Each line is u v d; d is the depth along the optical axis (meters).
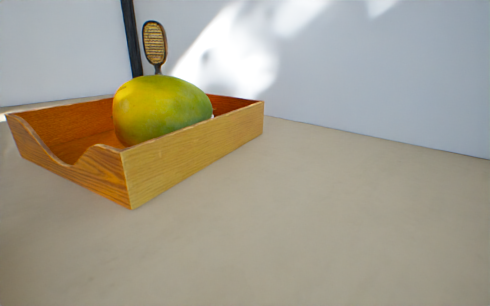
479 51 0.382
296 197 0.296
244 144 0.453
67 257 0.205
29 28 0.666
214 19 0.656
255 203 0.282
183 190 0.304
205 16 0.671
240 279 0.189
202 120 0.377
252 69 0.636
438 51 0.410
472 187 0.328
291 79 0.581
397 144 0.473
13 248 0.212
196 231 0.237
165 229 0.239
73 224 0.242
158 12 0.774
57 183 0.312
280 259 0.208
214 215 0.260
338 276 0.194
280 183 0.326
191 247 0.218
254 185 0.319
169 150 0.291
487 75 0.385
